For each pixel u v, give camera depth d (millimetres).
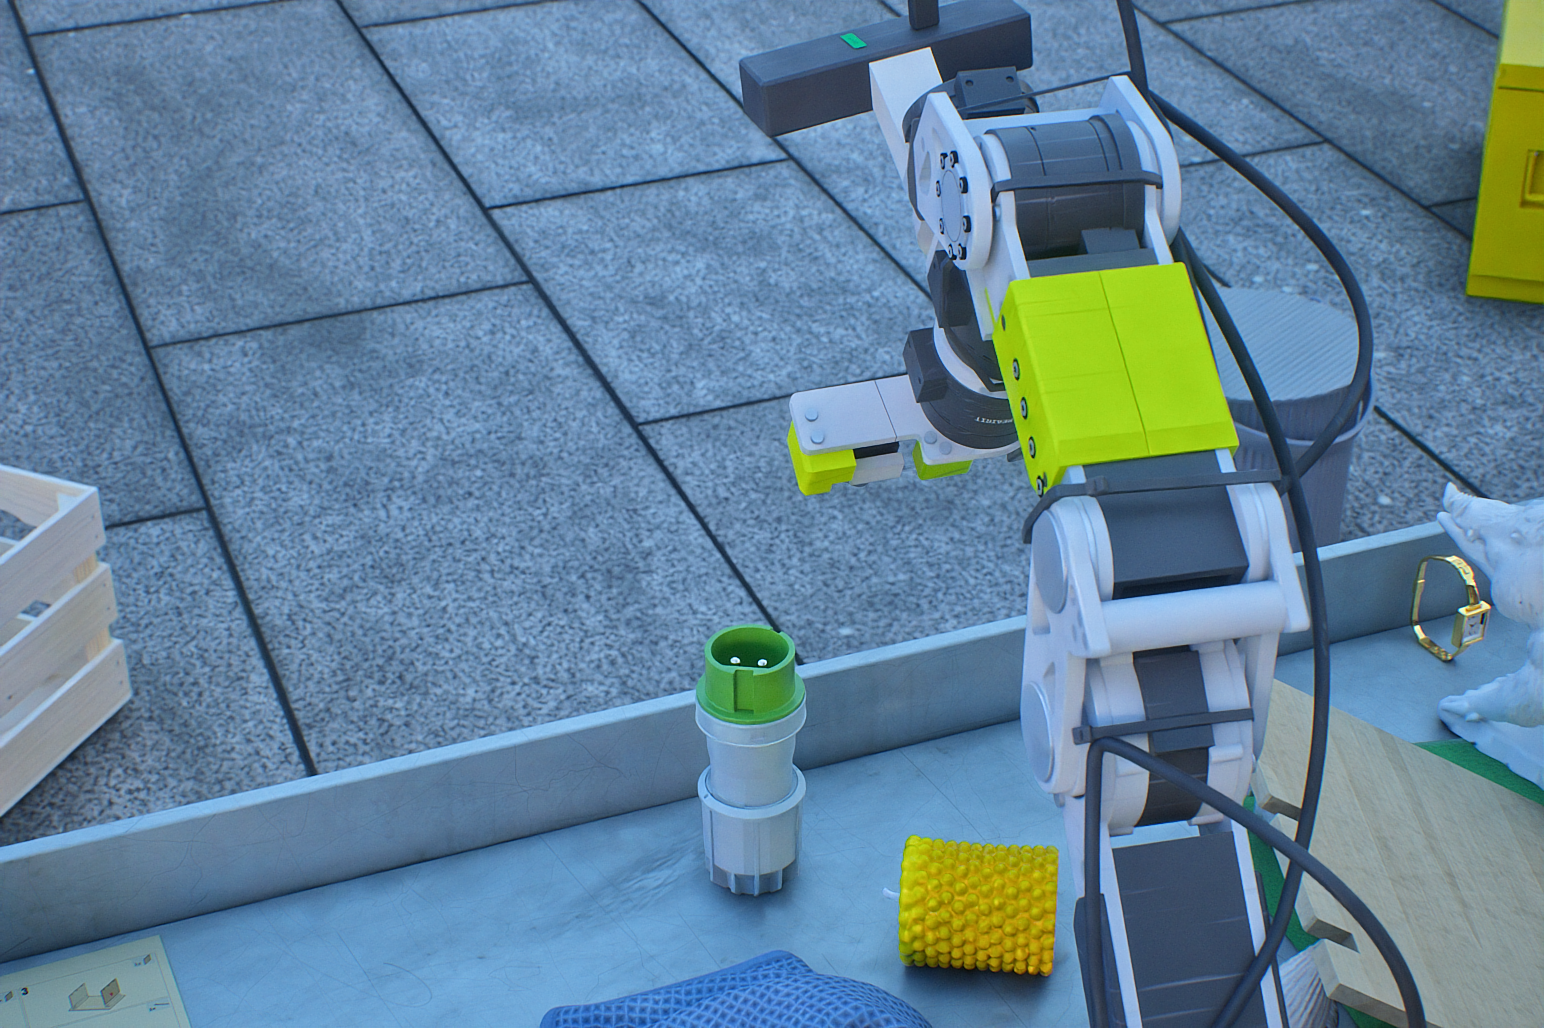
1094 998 892
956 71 1102
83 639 2688
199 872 1289
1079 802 939
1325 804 1205
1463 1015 1112
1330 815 1198
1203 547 889
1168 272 937
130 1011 1240
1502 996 1145
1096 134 953
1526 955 1191
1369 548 1467
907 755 1406
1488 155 3464
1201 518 894
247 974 1262
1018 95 1016
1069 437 900
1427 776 1293
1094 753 896
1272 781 1194
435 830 1329
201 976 1261
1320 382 2809
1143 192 947
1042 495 920
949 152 963
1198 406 911
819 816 1361
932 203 997
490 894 1311
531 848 1342
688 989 1212
